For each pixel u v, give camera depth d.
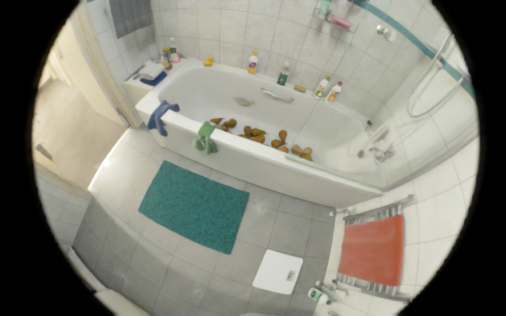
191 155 1.035
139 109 0.732
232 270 0.757
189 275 0.680
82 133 1.049
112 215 0.754
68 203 0.498
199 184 1.063
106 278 0.439
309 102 1.060
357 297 0.409
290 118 1.235
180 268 0.695
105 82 0.740
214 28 0.854
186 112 1.173
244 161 0.820
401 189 0.541
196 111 1.268
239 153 0.763
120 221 0.754
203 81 1.152
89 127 1.117
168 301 0.518
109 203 0.797
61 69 1.101
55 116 1.029
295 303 0.634
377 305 0.269
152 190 0.956
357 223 0.710
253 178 0.991
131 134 1.196
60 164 0.758
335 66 0.833
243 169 0.917
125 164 1.020
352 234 0.700
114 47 0.660
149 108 0.746
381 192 0.655
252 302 0.628
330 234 0.971
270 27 0.769
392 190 0.606
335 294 0.515
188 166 1.139
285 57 0.911
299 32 0.742
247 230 0.938
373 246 0.491
